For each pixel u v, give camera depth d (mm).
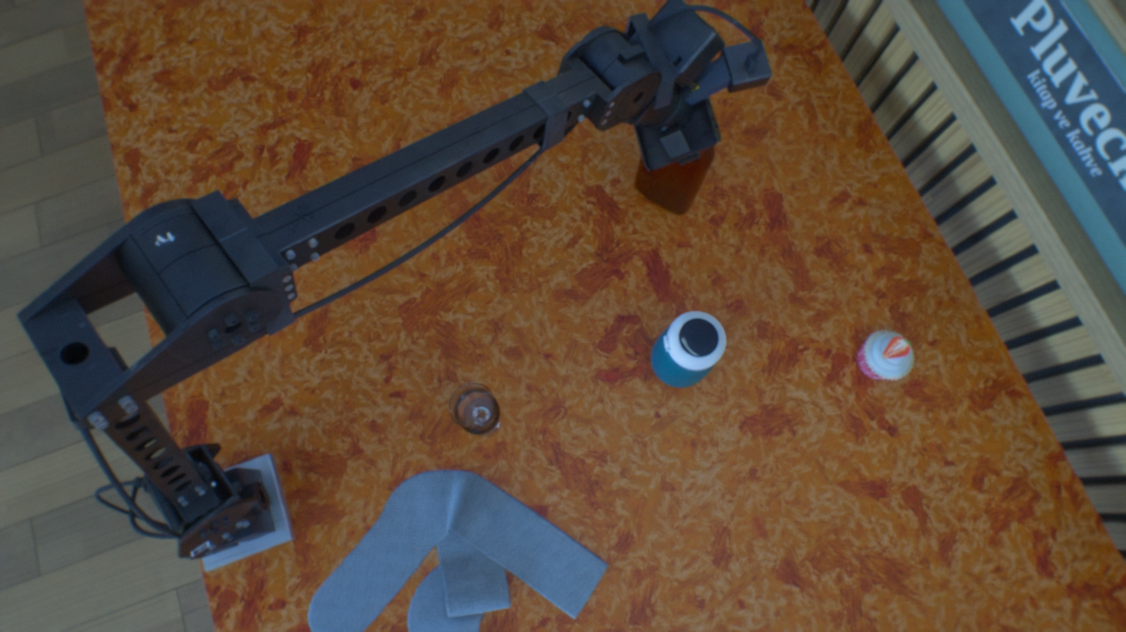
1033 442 887
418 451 886
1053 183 849
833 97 1035
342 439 891
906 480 874
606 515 863
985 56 881
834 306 941
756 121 1023
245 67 1053
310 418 899
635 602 834
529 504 867
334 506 867
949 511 863
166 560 1587
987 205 957
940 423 894
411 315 938
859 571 843
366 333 931
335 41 1065
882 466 879
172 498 628
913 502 866
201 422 897
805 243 967
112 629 1544
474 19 1076
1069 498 866
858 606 831
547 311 939
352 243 969
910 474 876
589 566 843
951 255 962
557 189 992
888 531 856
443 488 869
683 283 950
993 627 823
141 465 531
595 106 582
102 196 1855
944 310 939
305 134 1019
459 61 1054
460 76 1046
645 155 766
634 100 611
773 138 1015
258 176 999
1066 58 768
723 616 829
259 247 412
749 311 939
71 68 1974
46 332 395
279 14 1081
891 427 893
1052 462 879
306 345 927
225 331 419
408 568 843
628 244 967
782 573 843
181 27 1075
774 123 1022
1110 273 814
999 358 919
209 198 419
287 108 1031
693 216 979
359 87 1041
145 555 1591
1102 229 805
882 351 865
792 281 951
